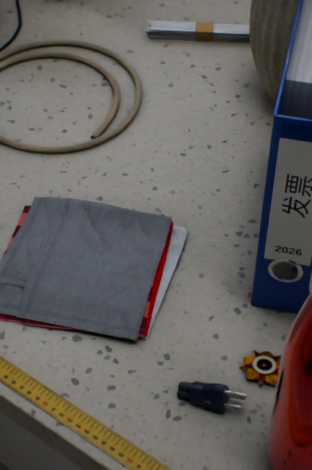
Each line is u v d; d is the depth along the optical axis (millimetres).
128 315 942
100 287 963
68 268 980
